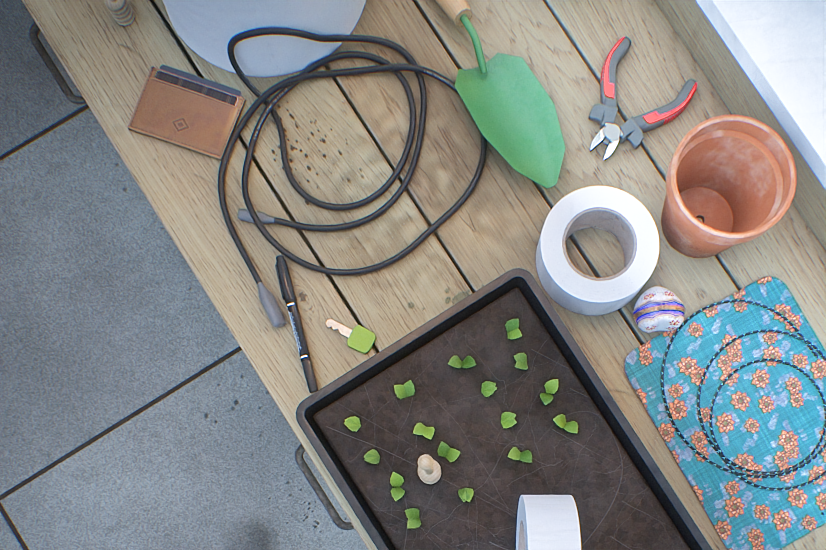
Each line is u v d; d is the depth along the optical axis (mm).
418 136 760
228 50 720
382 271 756
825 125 668
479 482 699
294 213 759
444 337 708
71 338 1575
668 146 769
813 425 749
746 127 678
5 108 1607
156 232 1593
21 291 1581
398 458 699
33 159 1600
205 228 757
